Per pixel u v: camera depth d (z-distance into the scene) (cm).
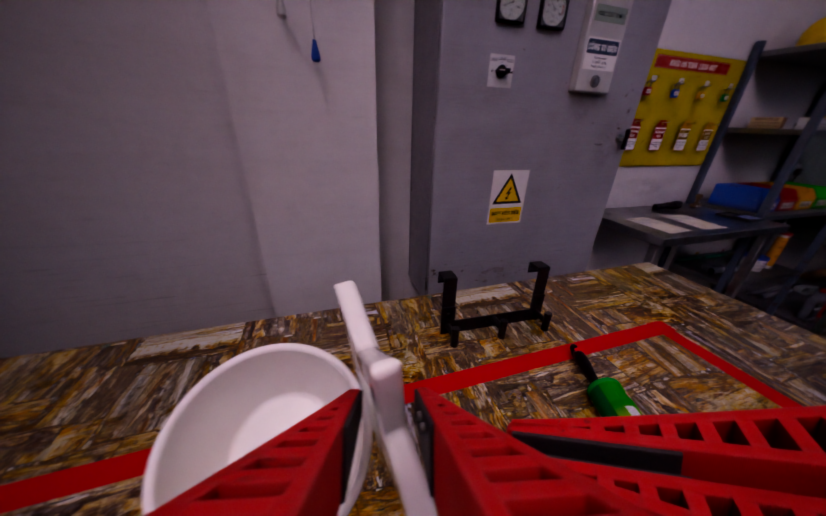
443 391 49.7
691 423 7.8
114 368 51.7
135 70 85.3
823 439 7.0
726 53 142.9
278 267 97.5
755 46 144.5
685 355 59.7
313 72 77.8
